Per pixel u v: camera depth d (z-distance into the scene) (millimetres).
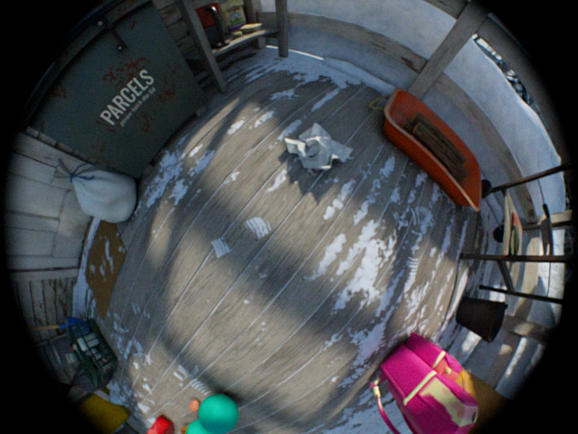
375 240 433
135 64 149
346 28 336
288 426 274
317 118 516
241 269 423
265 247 435
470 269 390
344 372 346
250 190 465
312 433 255
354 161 481
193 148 508
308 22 379
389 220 443
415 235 431
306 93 548
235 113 531
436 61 223
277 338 382
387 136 482
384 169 475
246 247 434
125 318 368
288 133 502
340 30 360
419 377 181
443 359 178
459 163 360
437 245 421
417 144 371
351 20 328
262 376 349
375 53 429
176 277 416
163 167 495
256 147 497
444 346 325
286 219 451
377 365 344
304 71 589
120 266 415
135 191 455
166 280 413
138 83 202
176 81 308
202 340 375
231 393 324
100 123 172
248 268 425
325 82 568
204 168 484
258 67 609
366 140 498
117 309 374
